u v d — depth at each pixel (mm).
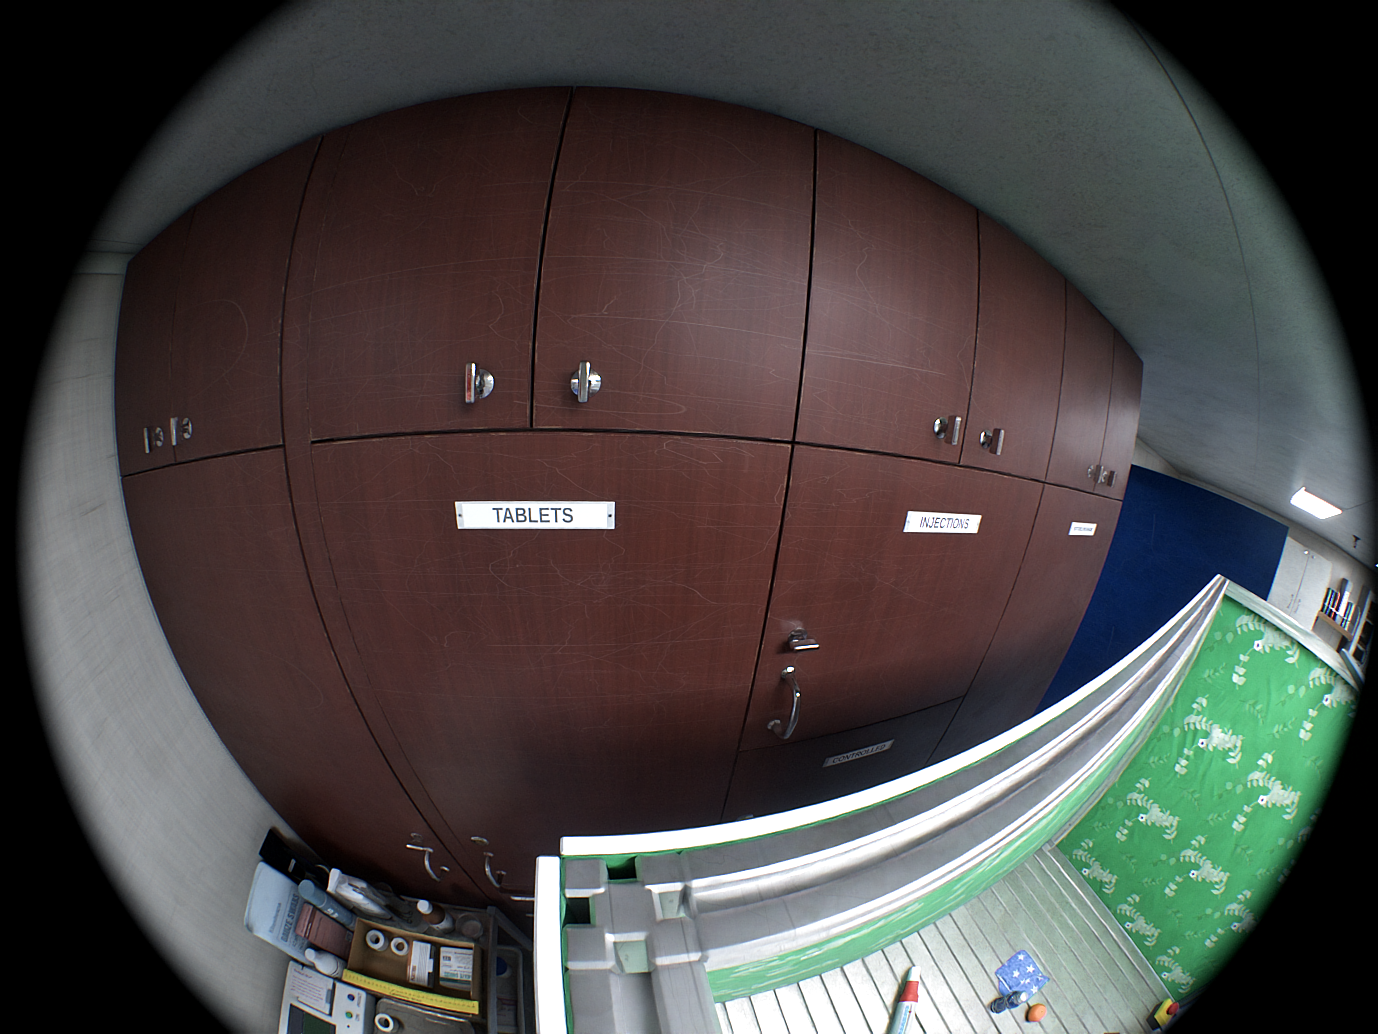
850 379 351
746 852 78
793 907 63
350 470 276
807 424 359
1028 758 97
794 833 83
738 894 71
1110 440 495
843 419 365
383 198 192
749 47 151
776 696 480
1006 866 426
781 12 104
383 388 261
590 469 332
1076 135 107
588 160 229
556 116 202
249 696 311
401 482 294
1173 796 329
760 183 264
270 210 142
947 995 341
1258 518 441
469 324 263
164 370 141
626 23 122
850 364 346
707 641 423
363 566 309
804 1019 371
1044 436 440
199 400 184
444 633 354
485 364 279
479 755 421
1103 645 1273
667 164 244
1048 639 655
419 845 450
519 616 366
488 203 225
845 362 344
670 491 355
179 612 236
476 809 461
